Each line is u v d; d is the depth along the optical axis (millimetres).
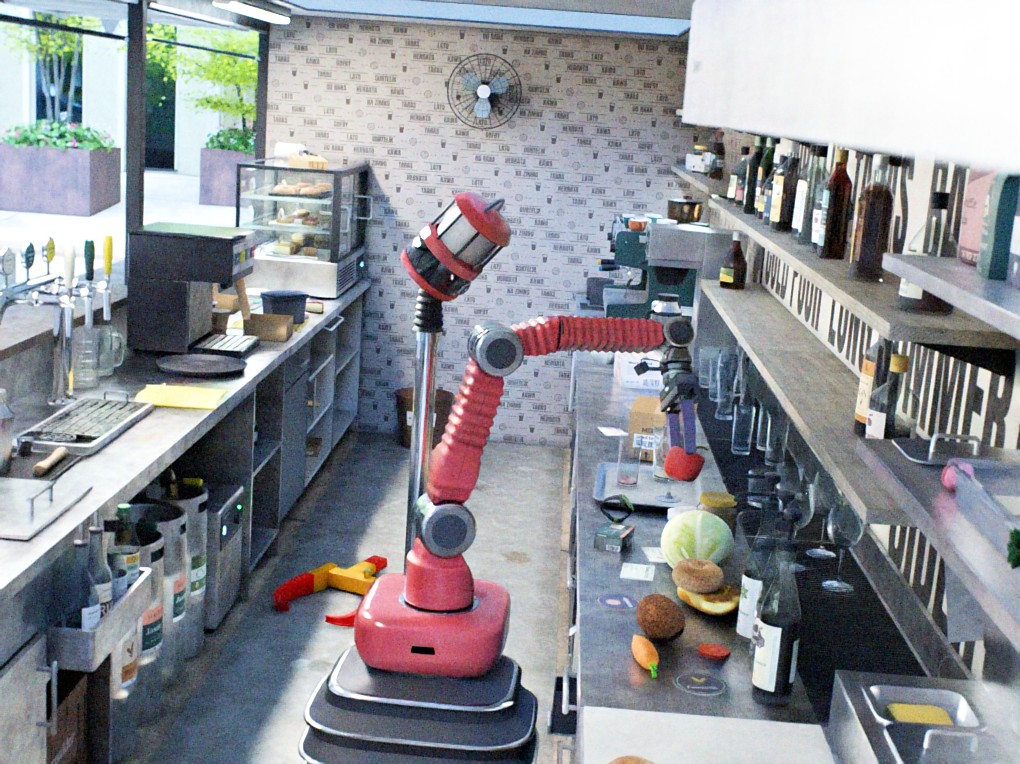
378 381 7969
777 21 743
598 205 7716
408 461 7459
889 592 3069
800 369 3655
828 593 3121
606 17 6071
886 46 473
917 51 429
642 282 7156
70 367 4371
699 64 1204
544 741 4297
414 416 3135
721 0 1055
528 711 3101
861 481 2545
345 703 2983
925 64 418
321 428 7121
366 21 7560
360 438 7878
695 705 2487
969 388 2643
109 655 3632
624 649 2722
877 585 3182
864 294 2686
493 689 3006
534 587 5658
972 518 1873
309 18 7569
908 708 2303
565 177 7692
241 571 5275
